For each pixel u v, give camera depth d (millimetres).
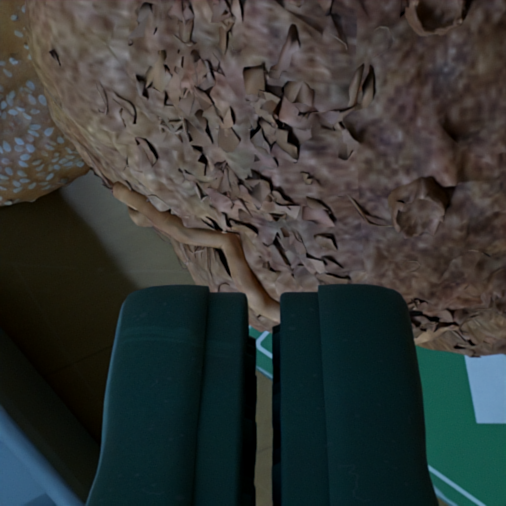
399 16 147
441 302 175
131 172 176
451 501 298
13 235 297
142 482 89
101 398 314
